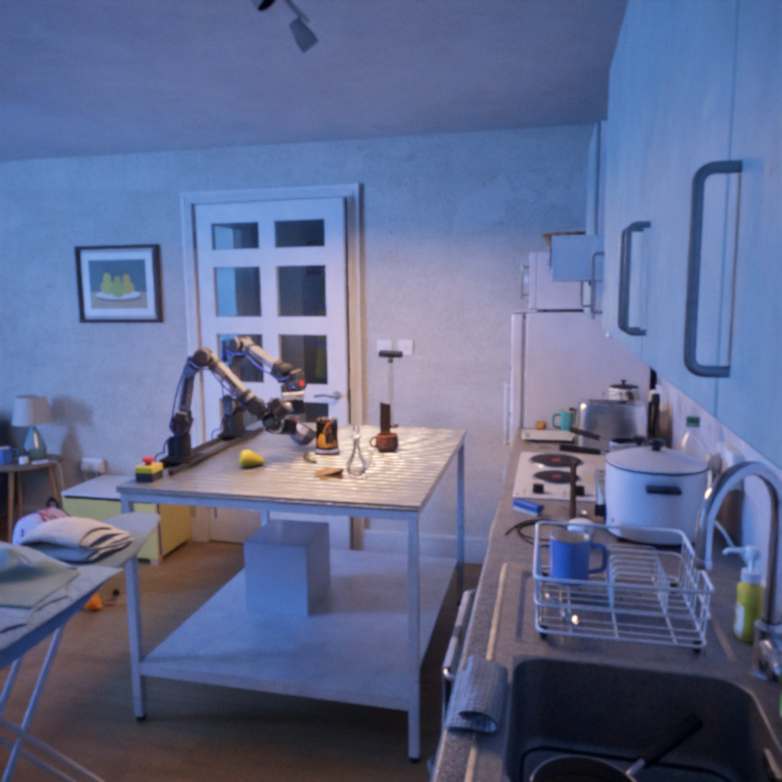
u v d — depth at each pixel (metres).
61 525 1.843
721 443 1.744
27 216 4.266
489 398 3.756
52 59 2.406
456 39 2.257
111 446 4.352
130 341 4.219
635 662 1.155
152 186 4.045
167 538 3.998
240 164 3.902
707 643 1.226
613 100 1.702
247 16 2.049
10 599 1.541
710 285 0.623
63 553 1.797
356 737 2.387
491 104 3.058
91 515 3.969
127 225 4.117
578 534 1.453
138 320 4.161
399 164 3.696
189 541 4.246
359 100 2.970
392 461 2.664
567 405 3.101
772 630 1.083
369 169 3.737
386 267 3.789
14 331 4.402
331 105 3.045
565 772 1.049
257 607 2.842
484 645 1.223
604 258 1.883
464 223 3.659
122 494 2.373
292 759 2.279
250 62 2.461
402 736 2.390
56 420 4.421
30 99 2.898
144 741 2.378
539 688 1.178
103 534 1.837
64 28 2.125
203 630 2.686
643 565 1.566
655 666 1.142
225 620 2.765
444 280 3.725
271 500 2.232
